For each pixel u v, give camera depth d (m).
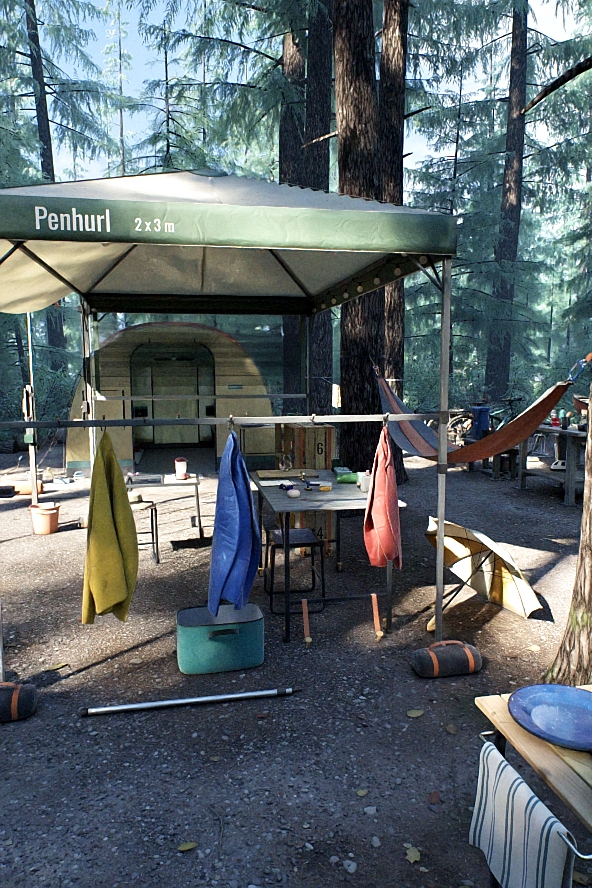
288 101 12.164
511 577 3.559
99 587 2.614
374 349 5.968
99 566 2.612
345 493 3.506
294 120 12.942
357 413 6.021
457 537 3.698
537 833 0.995
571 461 6.421
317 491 3.568
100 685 2.798
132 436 8.408
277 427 5.615
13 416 13.576
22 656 3.078
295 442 4.645
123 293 5.415
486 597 3.786
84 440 8.295
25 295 4.288
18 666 2.979
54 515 5.407
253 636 2.918
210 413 11.378
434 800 2.033
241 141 14.189
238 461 2.653
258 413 8.710
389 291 7.475
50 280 4.251
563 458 7.438
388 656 3.067
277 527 5.604
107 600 2.635
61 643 3.229
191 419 2.652
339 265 4.303
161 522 5.815
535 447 10.244
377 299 5.921
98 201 2.464
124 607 2.701
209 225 2.554
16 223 2.417
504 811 1.095
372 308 5.908
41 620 3.531
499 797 1.107
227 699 2.639
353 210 2.696
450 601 3.436
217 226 2.561
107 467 2.672
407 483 7.789
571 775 1.058
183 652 2.860
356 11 5.663
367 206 2.912
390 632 3.326
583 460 9.664
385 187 7.316
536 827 0.999
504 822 1.098
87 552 2.653
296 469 4.277
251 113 14.851
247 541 2.672
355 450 6.058
